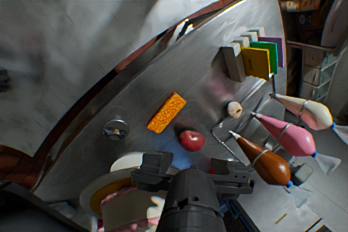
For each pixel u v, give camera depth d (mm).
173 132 372
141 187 159
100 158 314
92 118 259
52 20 148
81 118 825
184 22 786
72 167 289
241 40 262
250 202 1399
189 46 264
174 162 449
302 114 309
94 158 306
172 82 292
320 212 1116
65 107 235
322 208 1126
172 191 108
